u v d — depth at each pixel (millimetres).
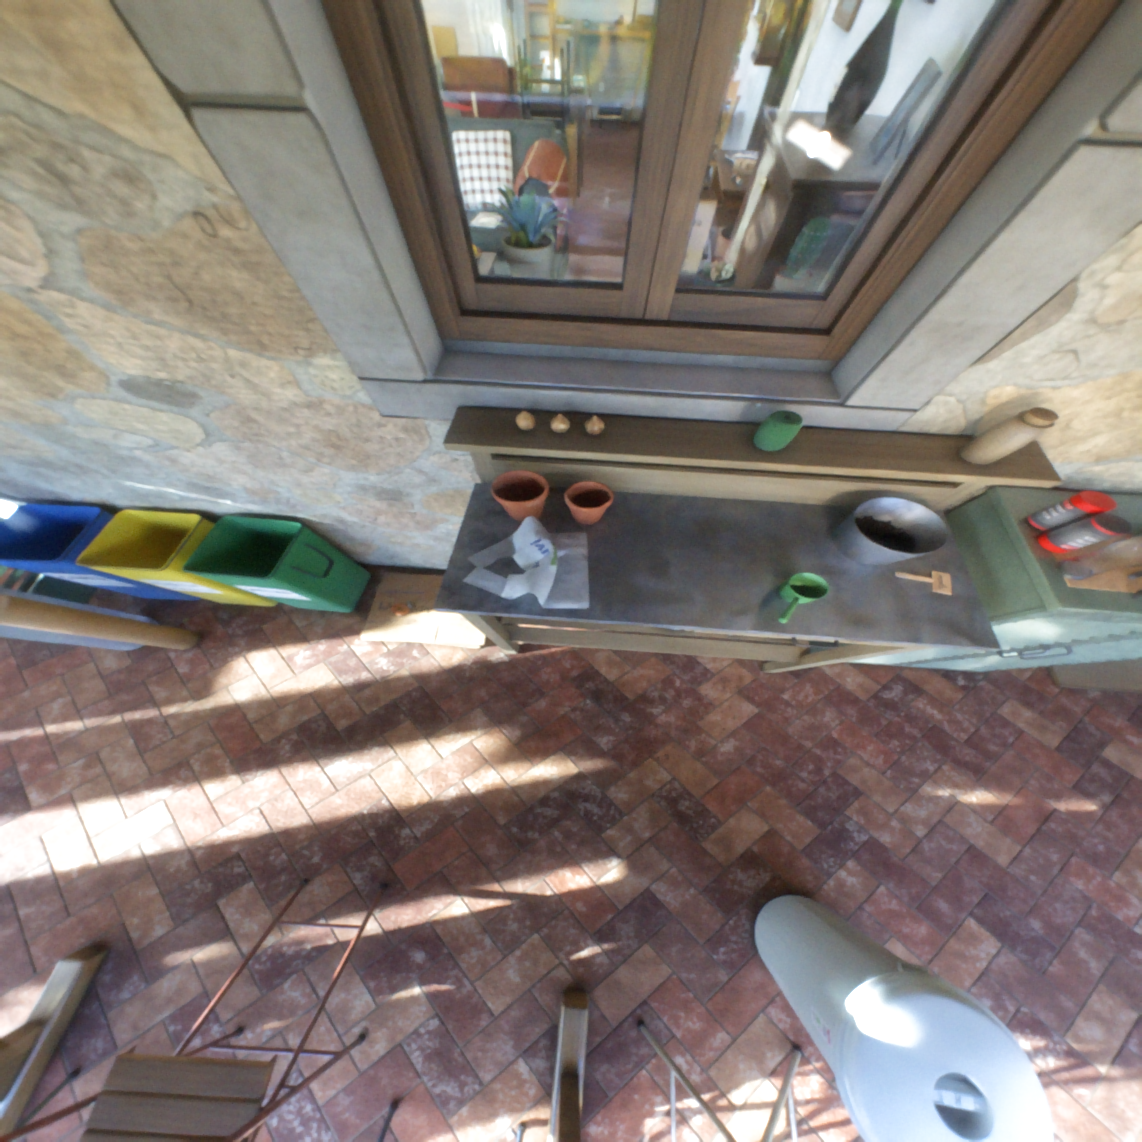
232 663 1605
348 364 711
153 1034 1091
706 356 755
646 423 762
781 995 1148
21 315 660
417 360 689
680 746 1475
